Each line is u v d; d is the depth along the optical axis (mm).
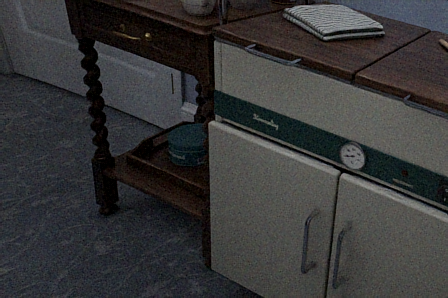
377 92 814
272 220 1008
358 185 874
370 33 1021
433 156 807
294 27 1009
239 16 1090
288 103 910
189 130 1469
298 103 899
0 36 2113
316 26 967
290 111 914
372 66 861
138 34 1104
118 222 1412
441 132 785
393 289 921
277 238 1020
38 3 1963
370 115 836
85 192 1515
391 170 852
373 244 905
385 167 856
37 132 1787
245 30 938
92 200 1485
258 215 1022
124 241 1349
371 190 865
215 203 1072
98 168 1355
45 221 1397
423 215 831
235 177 1014
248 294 1239
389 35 1070
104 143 1345
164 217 1454
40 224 1387
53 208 1444
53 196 1489
